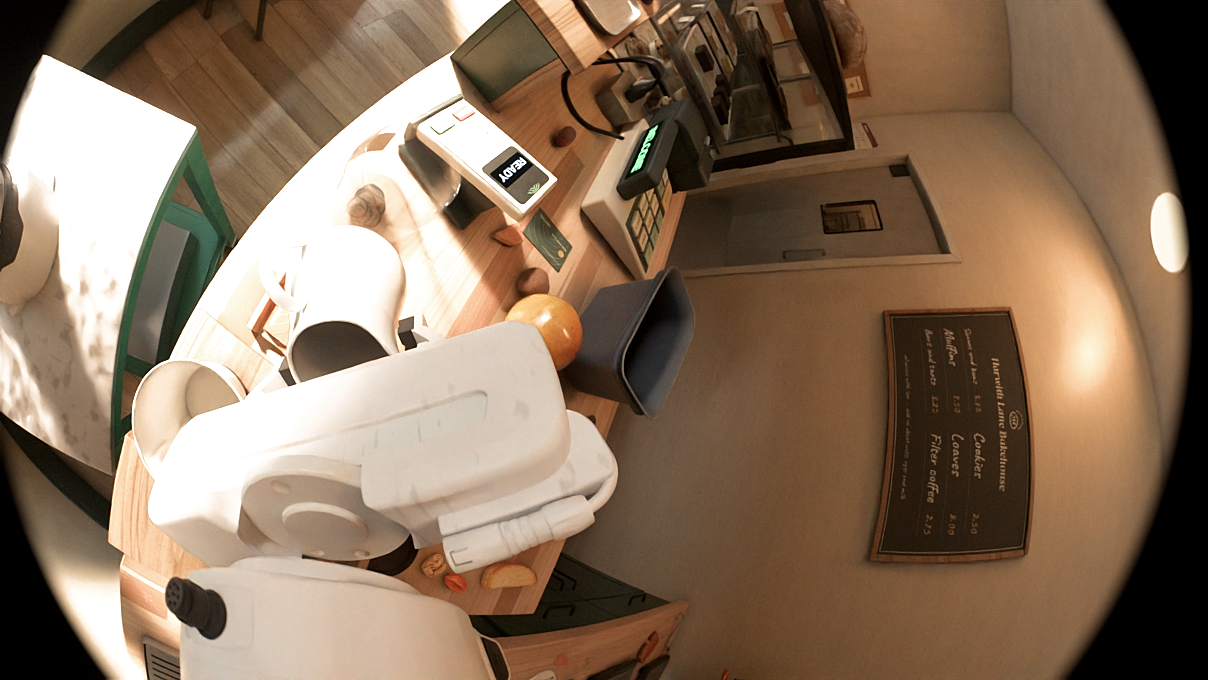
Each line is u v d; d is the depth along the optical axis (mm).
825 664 570
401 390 112
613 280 622
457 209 370
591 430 111
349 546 84
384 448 92
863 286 1376
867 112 1915
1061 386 432
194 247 468
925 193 1348
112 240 120
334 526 77
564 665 463
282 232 230
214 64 480
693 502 1298
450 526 82
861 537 816
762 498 1146
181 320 446
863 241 1560
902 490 805
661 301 555
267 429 91
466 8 1286
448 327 374
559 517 84
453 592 337
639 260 623
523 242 462
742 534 1099
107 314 119
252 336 209
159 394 98
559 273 516
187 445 75
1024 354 643
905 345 1087
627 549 1307
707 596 1002
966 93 1197
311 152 864
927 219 1332
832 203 1826
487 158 331
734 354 1623
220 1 381
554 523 83
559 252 514
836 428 1127
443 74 352
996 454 584
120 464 59
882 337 1191
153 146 150
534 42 314
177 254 390
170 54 308
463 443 92
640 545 1291
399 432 98
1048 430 426
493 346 131
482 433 95
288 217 234
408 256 336
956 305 992
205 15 352
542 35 304
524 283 435
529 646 420
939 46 1091
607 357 424
